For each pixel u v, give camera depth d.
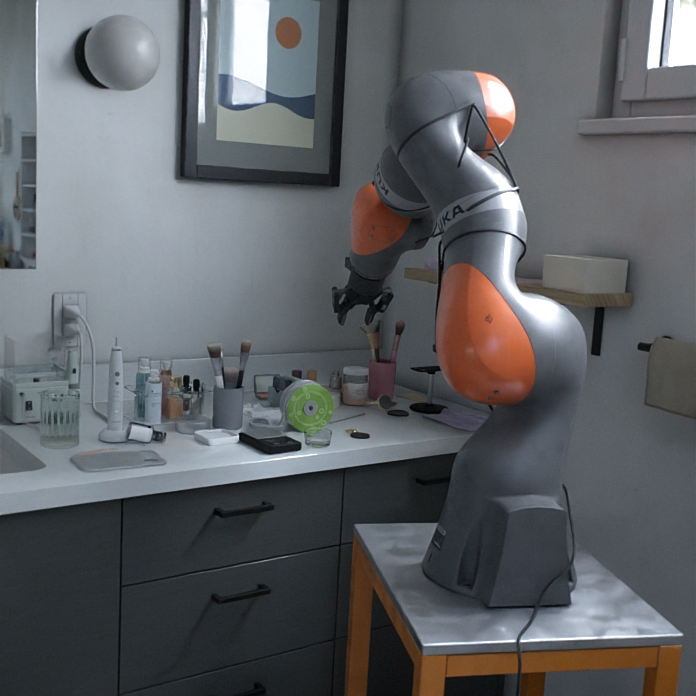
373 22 2.446
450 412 2.225
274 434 1.902
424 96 1.549
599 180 1.992
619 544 1.992
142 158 2.159
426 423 2.155
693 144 1.807
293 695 1.937
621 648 1.347
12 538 1.559
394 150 1.592
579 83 2.024
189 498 1.732
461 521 1.476
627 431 1.962
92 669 1.677
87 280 2.131
